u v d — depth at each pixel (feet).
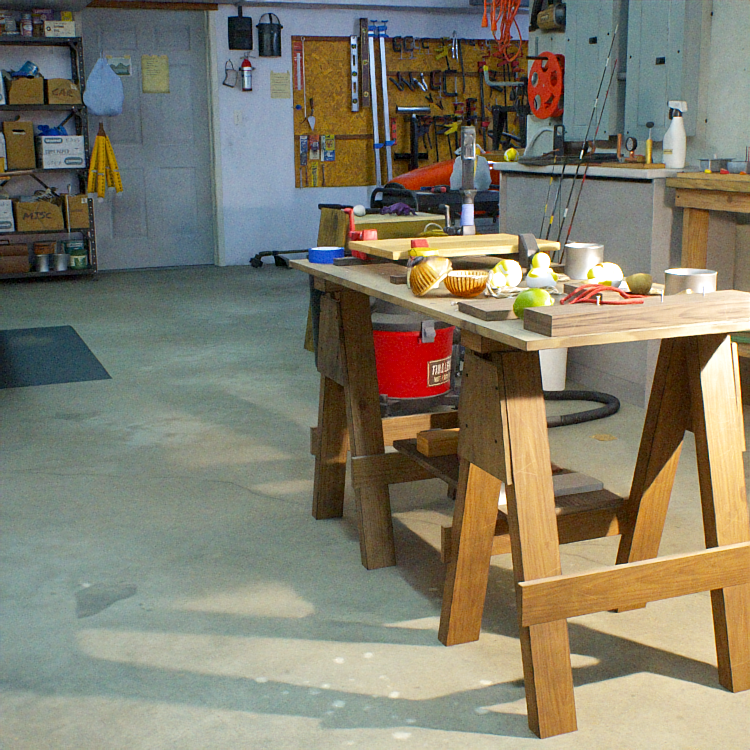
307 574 9.030
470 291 7.426
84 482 11.489
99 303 23.601
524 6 30.174
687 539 9.688
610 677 7.275
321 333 9.522
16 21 26.380
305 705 6.971
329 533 9.943
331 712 6.883
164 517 10.412
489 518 7.367
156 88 28.642
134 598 8.607
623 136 16.313
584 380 15.472
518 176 16.832
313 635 7.937
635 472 7.838
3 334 19.911
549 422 13.284
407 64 30.667
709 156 14.562
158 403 14.805
